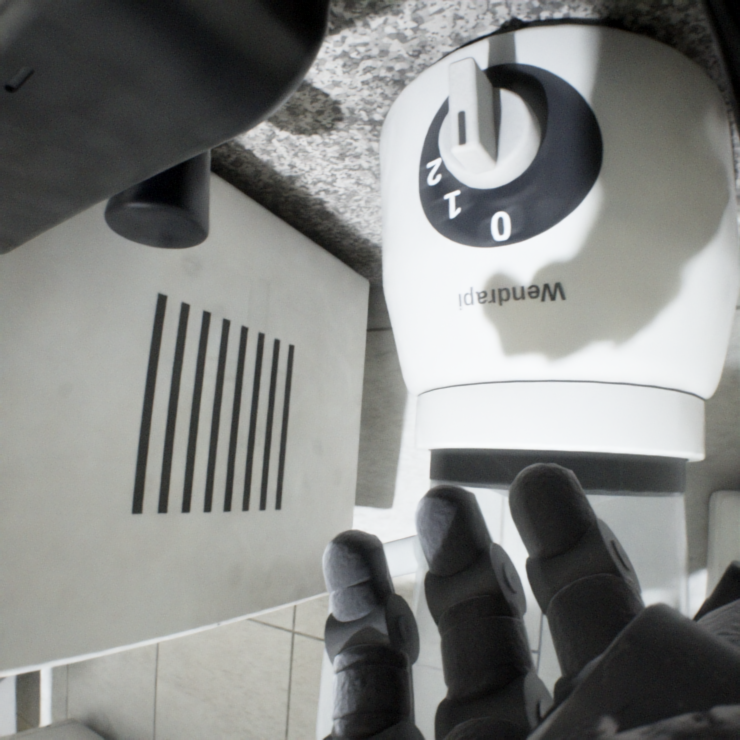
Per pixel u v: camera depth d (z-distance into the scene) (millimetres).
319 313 384
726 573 51
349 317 422
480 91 149
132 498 241
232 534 300
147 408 250
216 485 291
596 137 161
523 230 168
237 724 520
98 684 643
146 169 83
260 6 58
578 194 161
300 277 364
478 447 187
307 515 367
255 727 508
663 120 161
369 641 102
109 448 231
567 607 82
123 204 171
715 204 166
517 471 180
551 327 167
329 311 396
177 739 558
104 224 229
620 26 176
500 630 92
